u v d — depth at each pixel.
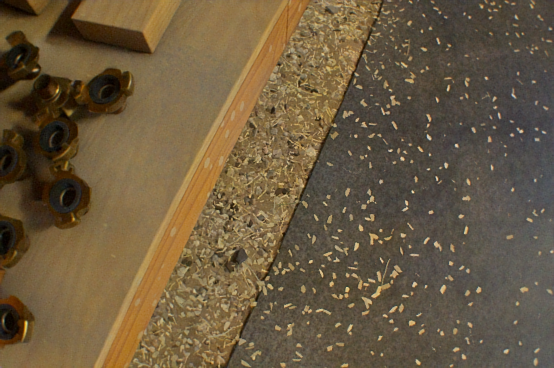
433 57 0.661
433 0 0.702
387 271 0.556
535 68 0.661
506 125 0.625
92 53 0.386
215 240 0.571
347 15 0.689
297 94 0.640
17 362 0.297
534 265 0.556
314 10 0.691
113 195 0.342
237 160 0.606
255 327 0.534
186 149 0.354
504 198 0.587
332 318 0.538
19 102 0.370
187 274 0.557
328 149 0.609
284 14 0.432
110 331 0.309
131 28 0.349
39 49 0.355
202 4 0.403
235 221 0.580
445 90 0.642
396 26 0.680
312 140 0.617
